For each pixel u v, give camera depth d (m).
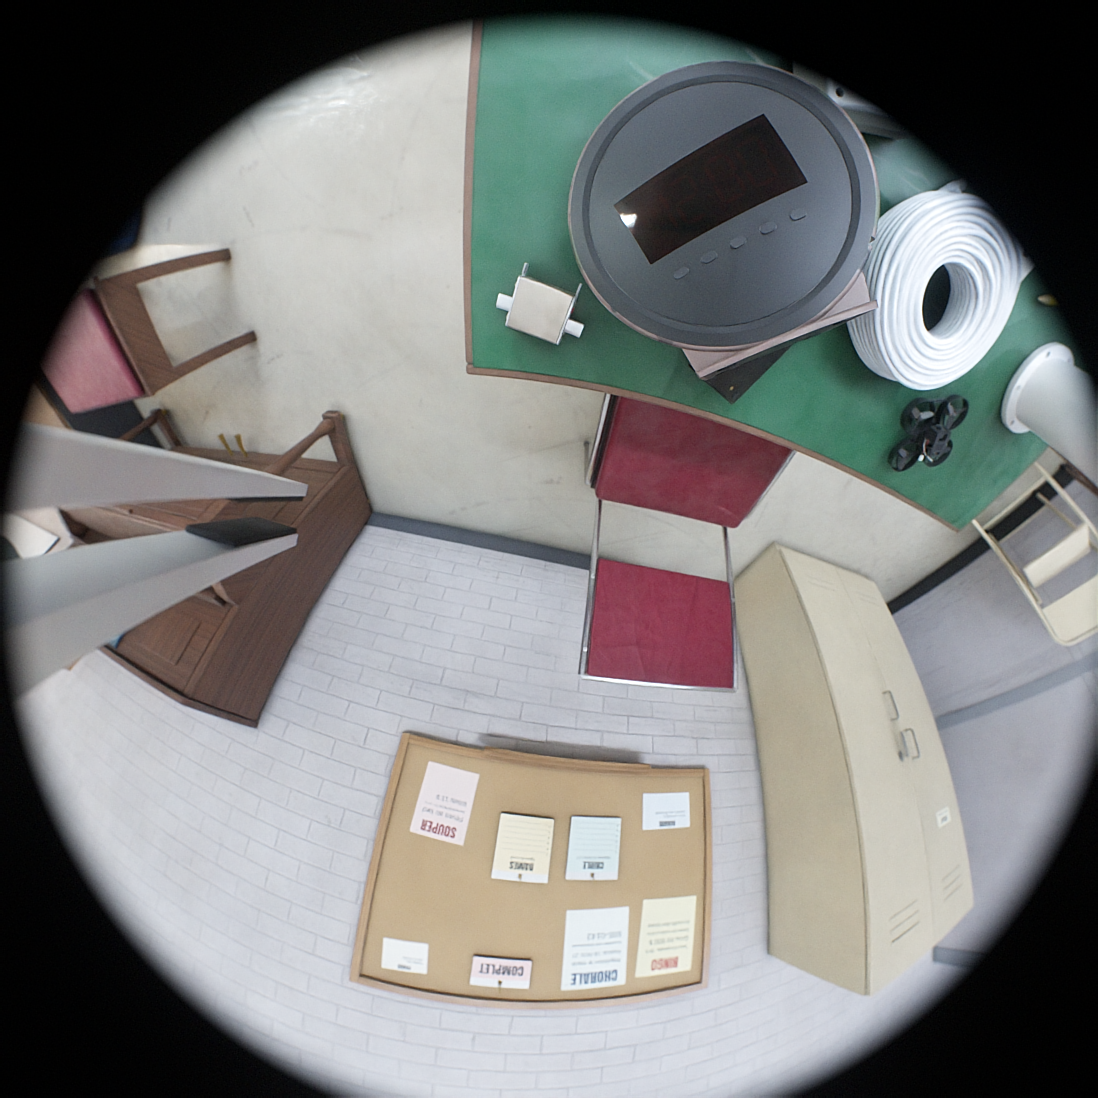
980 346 0.104
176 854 0.412
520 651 1.194
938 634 1.181
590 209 0.114
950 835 0.525
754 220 0.088
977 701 0.856
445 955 0.527
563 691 1.133
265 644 0.798
